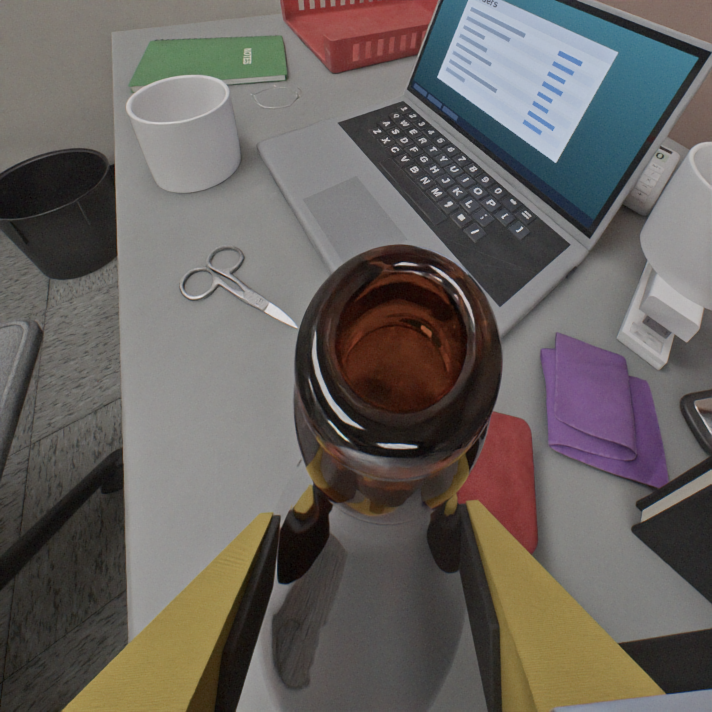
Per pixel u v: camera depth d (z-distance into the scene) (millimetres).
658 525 214
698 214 269
